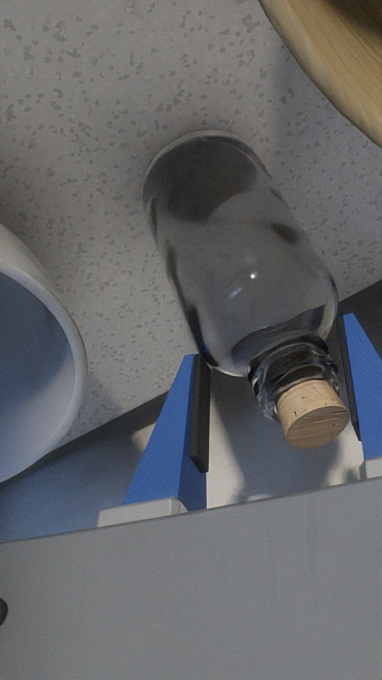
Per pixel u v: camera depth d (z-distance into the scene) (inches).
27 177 7.98
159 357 10.78
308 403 5.76
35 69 7.07
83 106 7.52
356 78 5.21
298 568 3.88
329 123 8.45
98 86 7.39
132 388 11.15
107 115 7.67
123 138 7.93
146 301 9.87
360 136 8.70
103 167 8.14
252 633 3.72
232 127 8.18
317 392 5.83
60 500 12.24
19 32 6.74
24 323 8.63
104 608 4.20
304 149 8.65
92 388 10.91
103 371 10.69
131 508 5.66
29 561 4.68
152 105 7.72
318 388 5.87
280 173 8.83
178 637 3.88
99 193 8.39
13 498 12.76
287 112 8.20
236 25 7.25
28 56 6.95
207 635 3.82
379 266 10.52
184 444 6.13
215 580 4.04
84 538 4.63
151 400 12.61
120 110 7.67
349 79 5.07
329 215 9.54
